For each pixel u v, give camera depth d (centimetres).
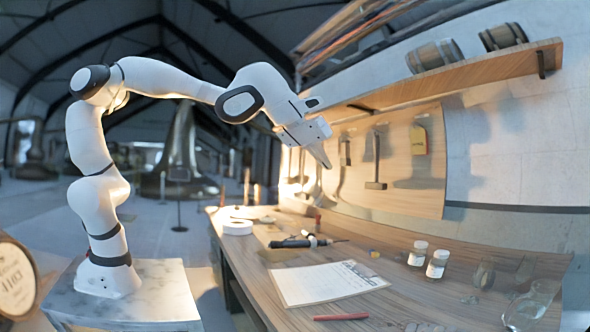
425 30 67.3
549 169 27.4
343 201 114.4
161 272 50.1
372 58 101.6
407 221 77.3
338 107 101.0
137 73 36.5
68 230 165.8
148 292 36.8
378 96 80.2
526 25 23.5
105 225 34.0
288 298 40.7
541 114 29.8
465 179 56.9
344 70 124.4
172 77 41.3
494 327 11.6
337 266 60.3
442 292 33.9
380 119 95.2
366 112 101.7
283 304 37.9
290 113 44.5
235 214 130.8
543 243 23.1
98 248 32.4
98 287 28.7
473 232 49.4
